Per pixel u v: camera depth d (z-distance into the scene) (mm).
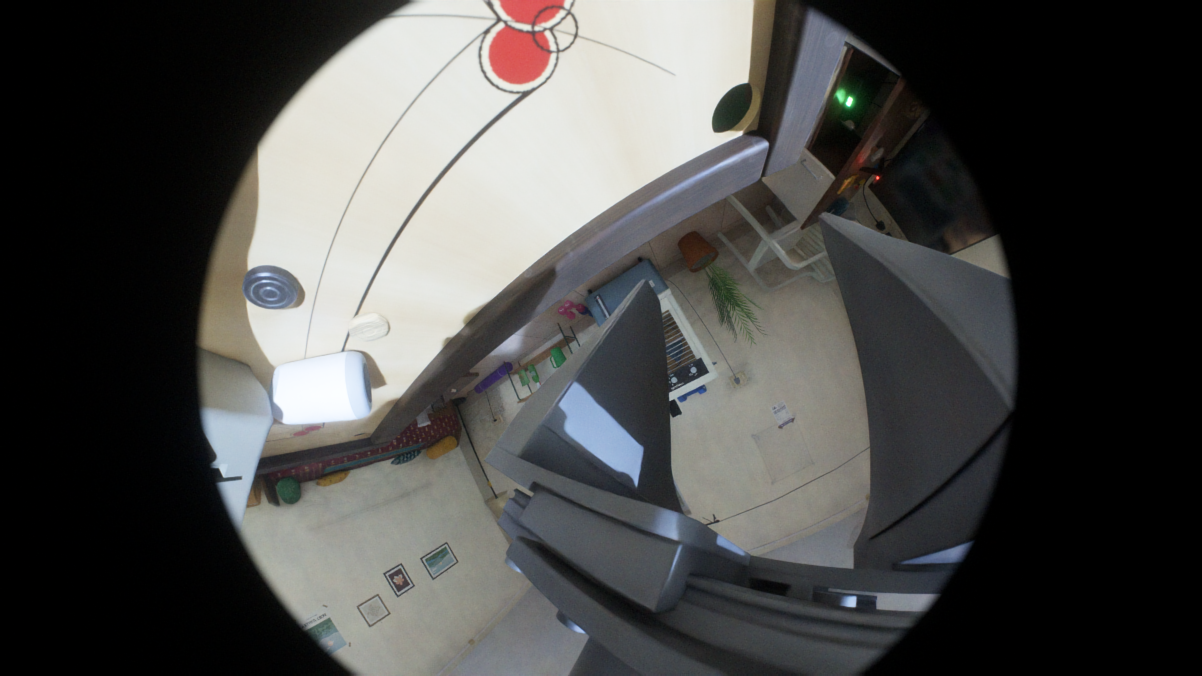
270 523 633
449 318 188
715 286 1463
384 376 204
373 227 80
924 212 369
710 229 1561
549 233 158
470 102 57
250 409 56
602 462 64
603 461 64
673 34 50
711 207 1282
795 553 1305
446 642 1166
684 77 73
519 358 2339
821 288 1439
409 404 266
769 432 1591
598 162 116
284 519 751
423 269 125
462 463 2737
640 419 77
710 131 114
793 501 1475
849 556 942
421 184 78
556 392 61
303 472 823
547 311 1696
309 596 578
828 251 50
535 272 181
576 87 68
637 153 119
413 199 82
